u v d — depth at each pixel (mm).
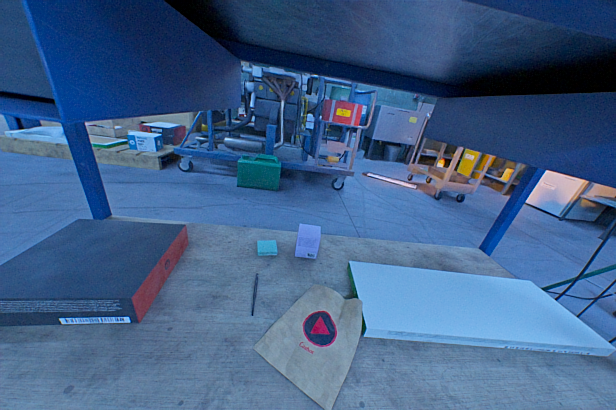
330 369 465
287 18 374
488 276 813
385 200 2071
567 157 379
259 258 760
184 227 720
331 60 641
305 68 649
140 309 496
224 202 1527
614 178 322
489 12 252
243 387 419
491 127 530
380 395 442
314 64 646
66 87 166
